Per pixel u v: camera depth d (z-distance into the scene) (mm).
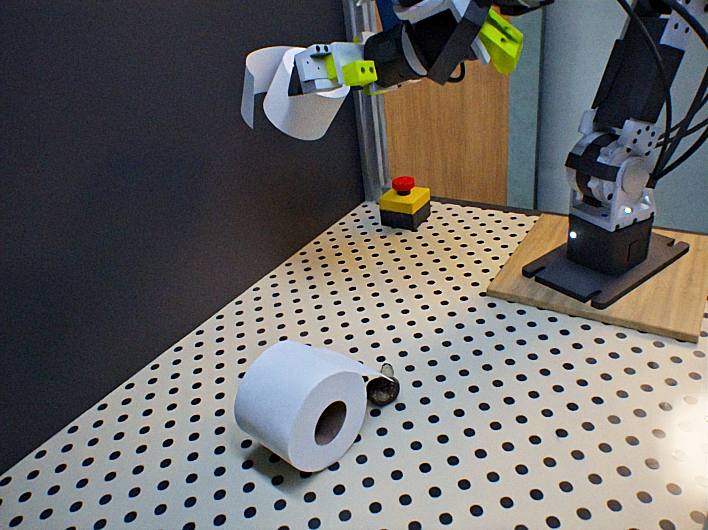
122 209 661
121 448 611
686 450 520
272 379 527
